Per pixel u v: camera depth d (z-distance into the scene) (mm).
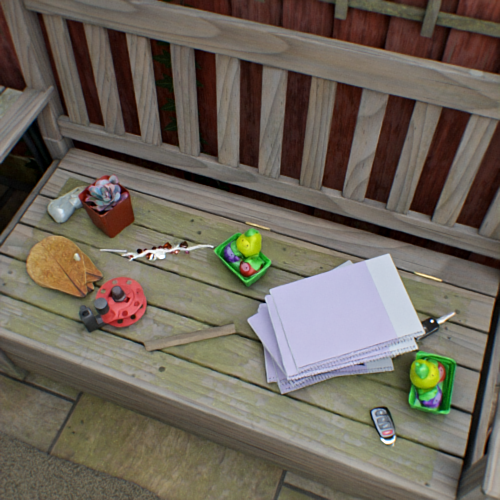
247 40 1121
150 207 1467
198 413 1350
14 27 1298
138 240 1418
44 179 1557
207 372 1239
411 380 1141
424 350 1248
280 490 1539
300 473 1459
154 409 1475
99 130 1464
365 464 1131
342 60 1079
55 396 1690
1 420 1659
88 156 1564
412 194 1253
